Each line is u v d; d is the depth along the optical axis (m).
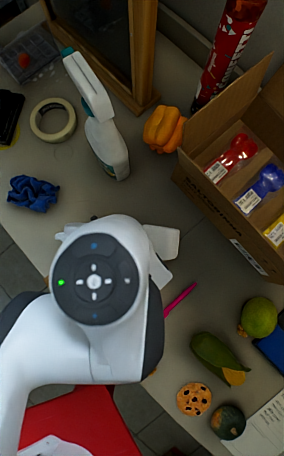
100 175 0.540
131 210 0.532
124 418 1.306
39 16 0.590
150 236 0.383
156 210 0.533
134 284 0.186
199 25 0.499
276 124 0.479
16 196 0.500
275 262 0.387
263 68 0.382
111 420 0.491
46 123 0.553
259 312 0.449
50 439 0.474
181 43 0.559
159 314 0.238
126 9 0.356
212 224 0.531
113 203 0.534
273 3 0.340
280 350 0.489
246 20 0.285
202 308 0.511
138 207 0.533
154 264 0.327
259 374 0.496
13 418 0.168
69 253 0.186
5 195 0.532
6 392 0.172
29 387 0.217
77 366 0.219
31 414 0.489
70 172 0.540
